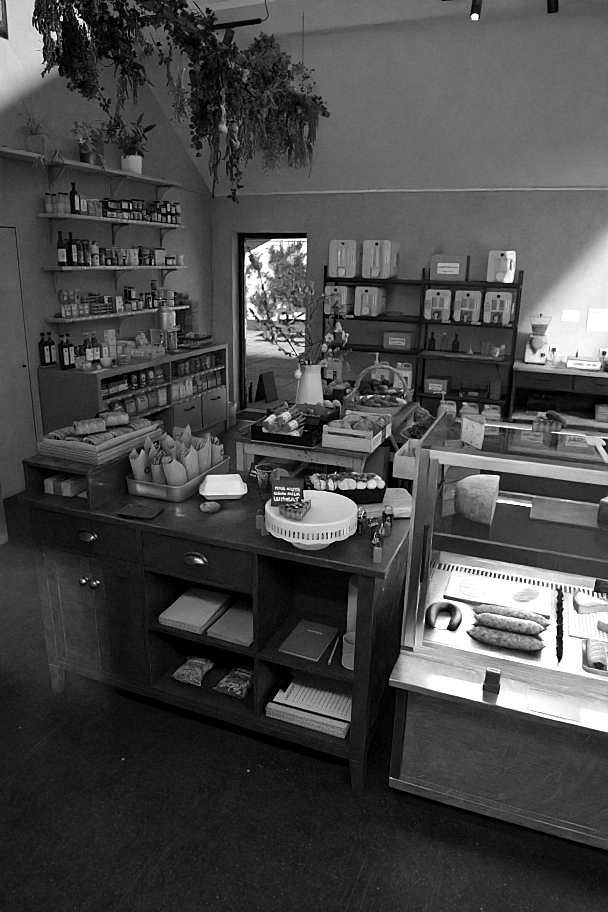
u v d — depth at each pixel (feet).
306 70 15.695
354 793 7.082
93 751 7.634
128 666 7.973
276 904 5.794
